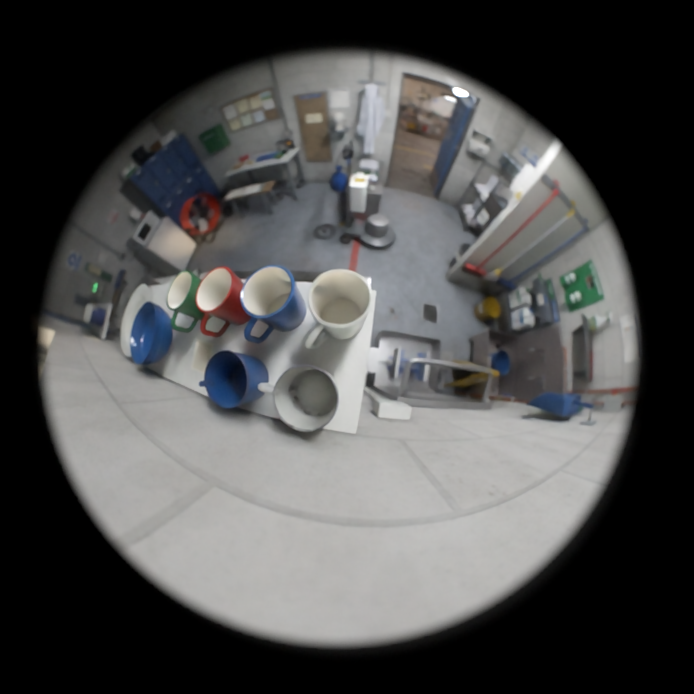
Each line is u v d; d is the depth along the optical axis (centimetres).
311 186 209.7
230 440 16.9
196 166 121.4
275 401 22.2
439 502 10.2
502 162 72.0
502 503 7.2
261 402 29.7
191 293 23.9
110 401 9.3
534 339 103.3
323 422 22.7
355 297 28.4
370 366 138.6
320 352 30.5
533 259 86.7
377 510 9.9
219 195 208.8
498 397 95.3
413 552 5.2
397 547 5.9
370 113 76.3
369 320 31.0
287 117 86.6
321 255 187.4
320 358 30.4
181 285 26.3
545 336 88.9
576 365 51.4
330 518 8.7
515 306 121.1
